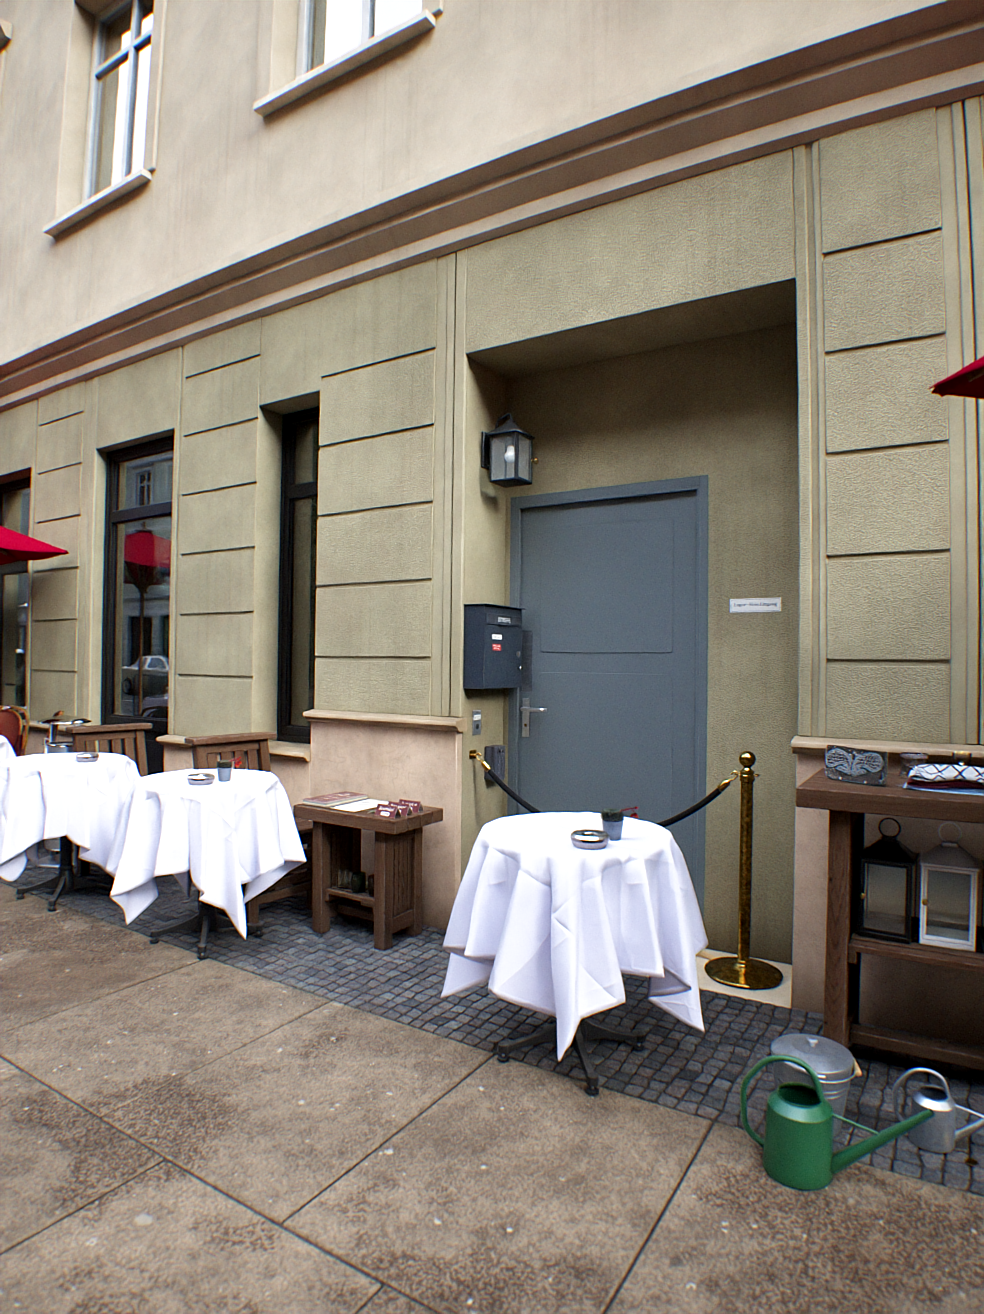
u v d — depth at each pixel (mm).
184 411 4807
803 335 2852
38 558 5627
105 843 3834
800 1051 2047
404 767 3790
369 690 3951
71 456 5511
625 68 3278
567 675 3826
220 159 4740
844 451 2779
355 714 3928
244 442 4496
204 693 4649
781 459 3273
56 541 5595
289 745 4333
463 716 3676
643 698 3614
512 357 3706
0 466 6102
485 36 3677
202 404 4713
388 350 3923
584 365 3776
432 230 3734
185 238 4905
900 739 2660
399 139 3956
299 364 4271
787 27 2908
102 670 5395
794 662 3235
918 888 2594
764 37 2956
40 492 5737
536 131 3285
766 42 2952
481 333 3626
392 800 3827
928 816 2081
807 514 2840
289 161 4399
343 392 4084
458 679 3662
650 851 2227
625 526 3675
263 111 4483
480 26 3694
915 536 2644
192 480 4748
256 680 4447
